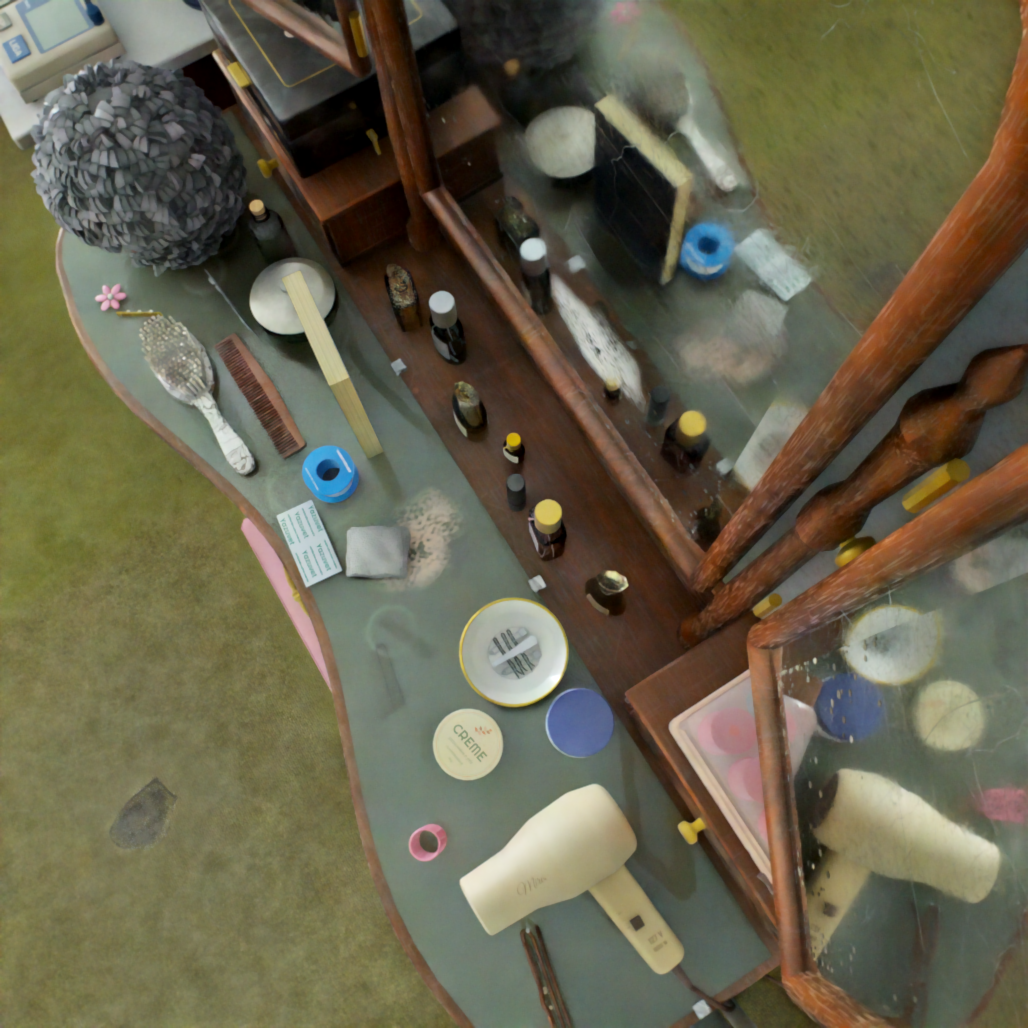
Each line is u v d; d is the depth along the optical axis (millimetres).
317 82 892
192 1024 1531
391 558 956
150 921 1579
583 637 949
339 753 1656
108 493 1802
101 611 1736
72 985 1551
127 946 1568
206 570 1754
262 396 1021
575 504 989
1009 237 248
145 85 890
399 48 735
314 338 822
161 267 1013
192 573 1753
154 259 990
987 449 429
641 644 946
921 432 359
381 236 1059
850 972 514
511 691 921
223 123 963
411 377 1034
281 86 892
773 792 649
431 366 1037
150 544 1771
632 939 828
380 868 890
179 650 1712
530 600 934
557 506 866
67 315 1914
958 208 259
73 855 1612
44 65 1037
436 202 928
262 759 1655
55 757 1661
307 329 825
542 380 1030
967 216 255
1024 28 204
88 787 1645
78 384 1869
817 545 512
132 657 1710
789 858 635
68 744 1667
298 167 952
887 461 398
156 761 1656
